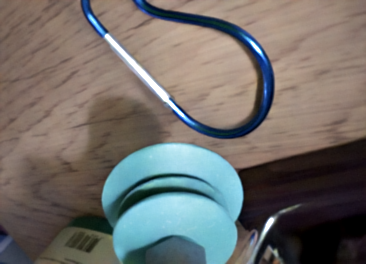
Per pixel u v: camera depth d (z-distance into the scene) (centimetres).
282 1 13.9
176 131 20.0
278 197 16.8
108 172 24.8
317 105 15.6
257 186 17.6
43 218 33.4
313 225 16.5
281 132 17.1
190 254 8.5
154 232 8.9
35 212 33.5
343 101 15.0
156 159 9.7
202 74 17.4
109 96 20.9
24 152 28.5
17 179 31.5
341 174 14.9
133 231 9.0
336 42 13.8
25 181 31.0
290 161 17.2
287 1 13.8
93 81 20.8
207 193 9.5
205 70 17.2
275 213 17.1
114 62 19.3
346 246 16.3
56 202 30.5
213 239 9.2
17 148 28.6
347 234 15.9
